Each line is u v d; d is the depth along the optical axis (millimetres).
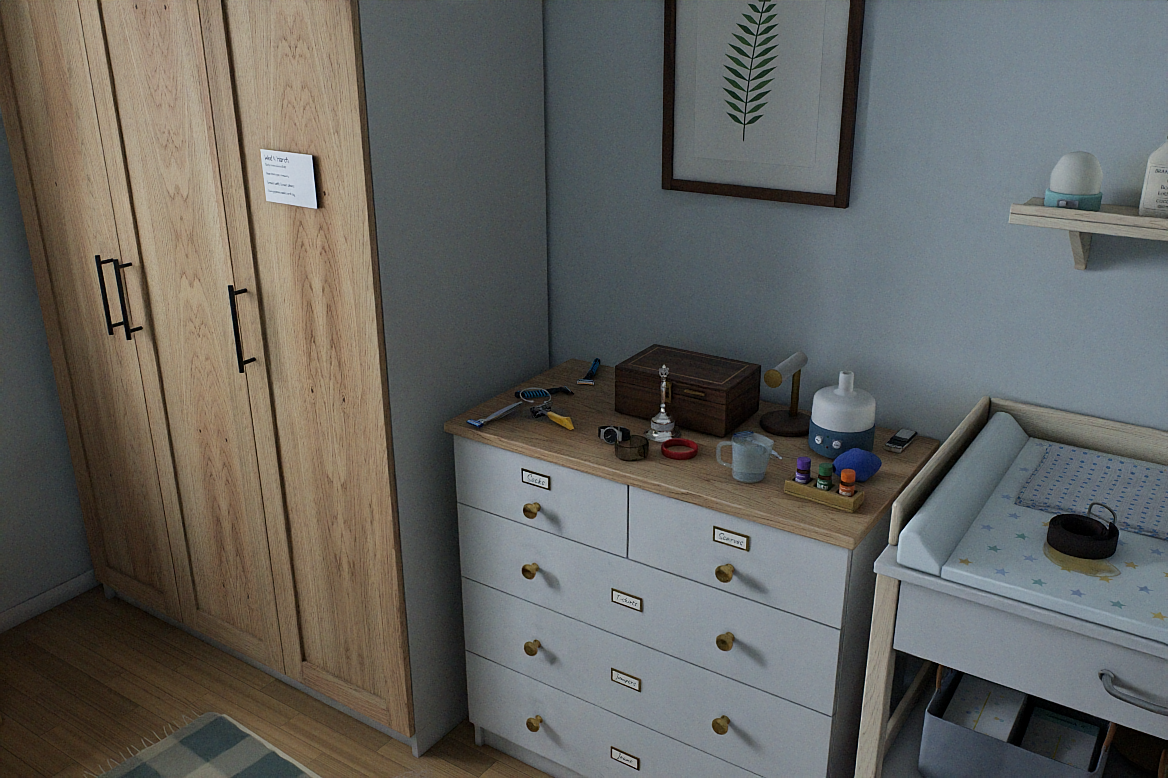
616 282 2466
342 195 2034
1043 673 1523
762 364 2313
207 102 2175
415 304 2174
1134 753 1860
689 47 2169
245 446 2476
